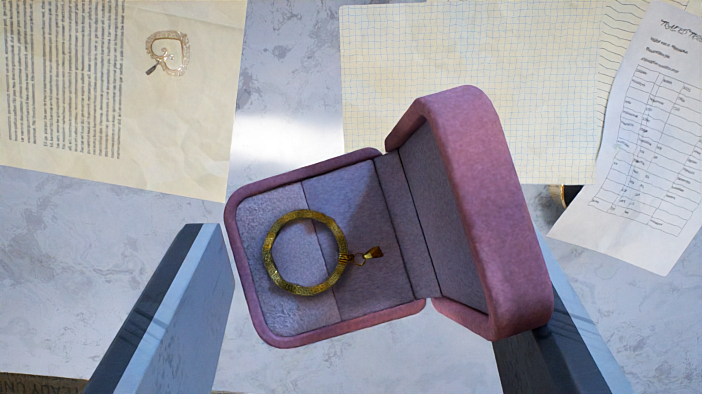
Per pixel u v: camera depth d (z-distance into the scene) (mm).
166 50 380
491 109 69
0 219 427
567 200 429
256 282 111
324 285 109
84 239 435
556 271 84
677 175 421
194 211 427
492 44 382
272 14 374
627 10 375
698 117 405
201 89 392
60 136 403
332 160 109
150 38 377
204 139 406
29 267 443
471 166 68
